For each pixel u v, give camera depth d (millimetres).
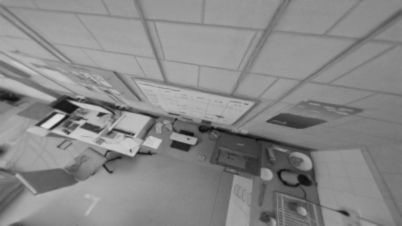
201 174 1928
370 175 818
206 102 870
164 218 1600
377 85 445
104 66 829
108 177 1898
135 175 1917
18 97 2988
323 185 1069
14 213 1628
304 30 350
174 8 385
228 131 1485
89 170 1576
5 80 1962
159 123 1537
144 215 1618
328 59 406
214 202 1706
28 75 1459
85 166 1606
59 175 1419
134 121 1512
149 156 2102
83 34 598
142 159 2070
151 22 449
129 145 1525
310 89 545
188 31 443
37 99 2947
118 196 1747
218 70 585
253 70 530
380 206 730
